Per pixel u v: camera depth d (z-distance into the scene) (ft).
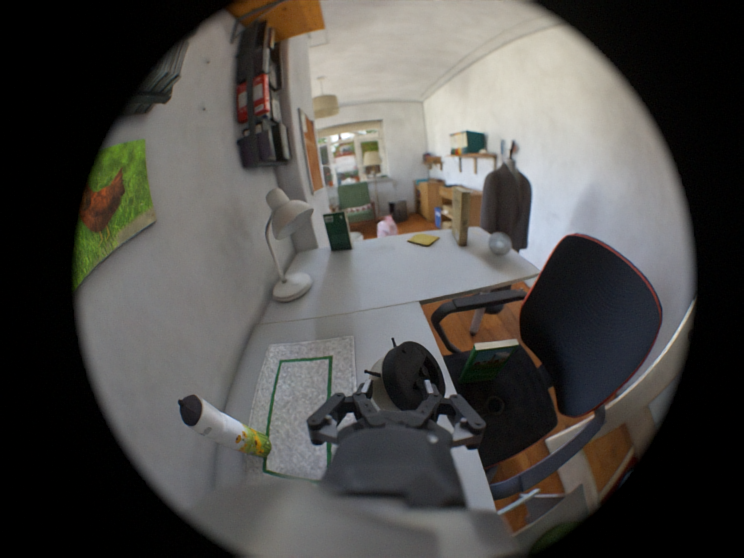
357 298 2.063
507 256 2.494
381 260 2.751
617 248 1.656
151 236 0.496
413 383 0.603
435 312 1.879
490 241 2.530
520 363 1.723
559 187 3.087
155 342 0.461
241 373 1.244
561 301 1.241
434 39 2.254
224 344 1.226
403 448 0.195
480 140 5.543
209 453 0.466
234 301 1.522
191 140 0.665
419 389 0.662
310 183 3.237
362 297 2.070
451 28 1.463
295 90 2.000
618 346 0.486
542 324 1.448
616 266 0.626
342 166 12.101
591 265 0.902
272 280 2.455
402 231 10.613
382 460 0.169
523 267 2.196
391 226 7.882
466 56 2.955
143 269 0.433
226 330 1.306
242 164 1.636
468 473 0.567
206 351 0.968
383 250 3.035
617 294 0.603
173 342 0.636
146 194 0.351
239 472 0.475
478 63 3.117
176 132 0.436
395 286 2.177
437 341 4.181
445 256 2.660
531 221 4.651
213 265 1.249
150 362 0.363
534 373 1.539
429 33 1.944
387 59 3.832
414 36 2.209
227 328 1.327
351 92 6.951
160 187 0.495
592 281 0.894
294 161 2.605
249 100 1.109
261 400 1.039
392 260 2.715
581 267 1.013
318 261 2.981
